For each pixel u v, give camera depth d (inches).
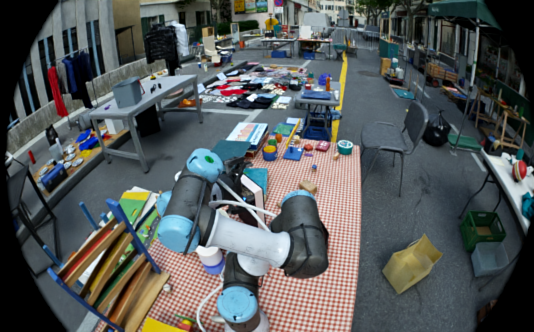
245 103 159.51
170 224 11.38
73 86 121.30
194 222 12.00
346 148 50.05
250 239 13.56
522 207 29.60
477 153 101.60
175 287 26.39
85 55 126.57
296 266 14.08
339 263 29.27
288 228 16.50
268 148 51.34
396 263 49.31
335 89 106.79
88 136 119.80
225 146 45.85
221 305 17.50
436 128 102.63
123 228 21.19
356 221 35.33
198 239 12.15
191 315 23.17
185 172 15.23
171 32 145.04
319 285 26.75
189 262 29.97
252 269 20.30
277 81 203.91
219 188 20.66
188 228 11.67
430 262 51.30
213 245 13.11
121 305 20.64
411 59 337.20
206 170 15.07
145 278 26.50
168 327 18.94
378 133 82.17
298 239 14.79
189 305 24.34
